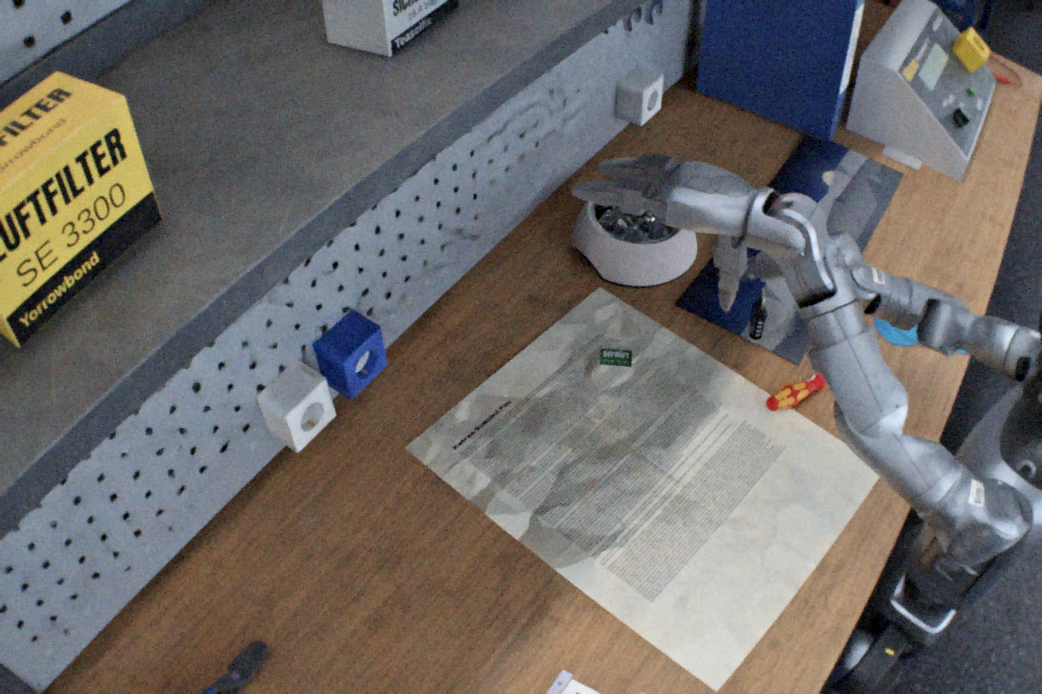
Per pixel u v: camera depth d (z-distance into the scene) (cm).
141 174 45.8
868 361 76.0
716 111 163.6
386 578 100.9
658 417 115.7
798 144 156.6
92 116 41.1
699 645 93.9
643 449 112.3
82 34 60.7
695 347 123.6
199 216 49.0
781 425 114.1
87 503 83.8
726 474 109.3
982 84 163.3
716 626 95.3
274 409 100.8
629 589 99.2
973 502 74.3
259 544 103.9
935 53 156.8
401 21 59.2
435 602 98.8
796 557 100.7
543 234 140.2
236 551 103.2
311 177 50.9
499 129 121.7
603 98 144.2
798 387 115.0
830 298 81.9
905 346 122.8
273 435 107.0
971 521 74.2
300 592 99.6
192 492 98.8
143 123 56.4
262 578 100.7
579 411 116.7
